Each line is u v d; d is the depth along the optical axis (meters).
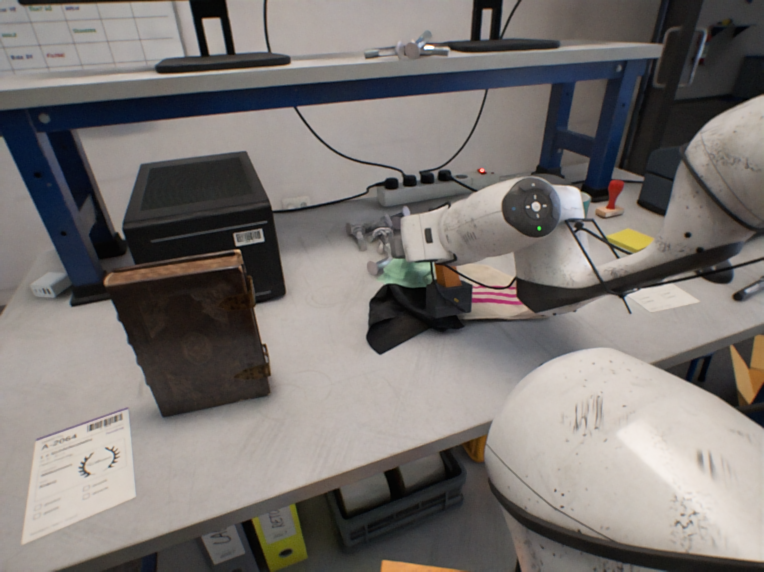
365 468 0.497
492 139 2.816
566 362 0.196
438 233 0.598
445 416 0.549
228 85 0.692
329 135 2.428
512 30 2.504
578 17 2.609
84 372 0.636
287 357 0.652
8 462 0.506
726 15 6.206
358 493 0.949
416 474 0.989
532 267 0.561
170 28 1.926
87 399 0.589
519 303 0.749
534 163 3.032
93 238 0.927
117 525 0.440
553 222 0.492
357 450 0.509
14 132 0.640
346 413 0.557
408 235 0.595
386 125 2.517
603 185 1.127
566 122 1.218
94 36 1.845
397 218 1.012
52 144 0.819
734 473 0.137
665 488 0.140
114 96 0.646
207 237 0.681
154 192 0.755
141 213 0.674
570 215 0.538
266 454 0.508
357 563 0.915
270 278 0.757
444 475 1.013
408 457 0.517
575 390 0.180
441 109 2.589
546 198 0.491
